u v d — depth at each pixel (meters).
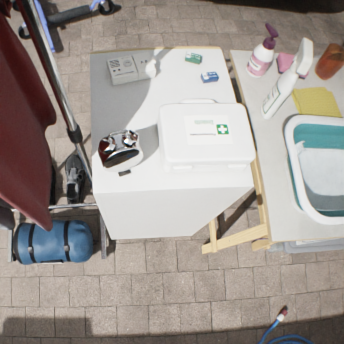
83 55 1.714
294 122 0.566
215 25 1.660
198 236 1.430
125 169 0.660
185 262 1.415
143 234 1.305
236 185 0.656
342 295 1.276
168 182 0.677
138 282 1.424
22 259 1.368
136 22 1.727
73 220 1.390
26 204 0.622
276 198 0.658
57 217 1.532
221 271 1.386
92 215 1.512
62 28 1.786
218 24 1.660
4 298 1.487
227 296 1.360
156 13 1.727
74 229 1.339
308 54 0.459
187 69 0.729
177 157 0.607
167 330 1.366
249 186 0.652
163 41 1.673
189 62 0.732
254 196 1.432
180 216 0.962
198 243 1.424
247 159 0.591
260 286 1.348
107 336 1.395
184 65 0.732
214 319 1.348
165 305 1.390
